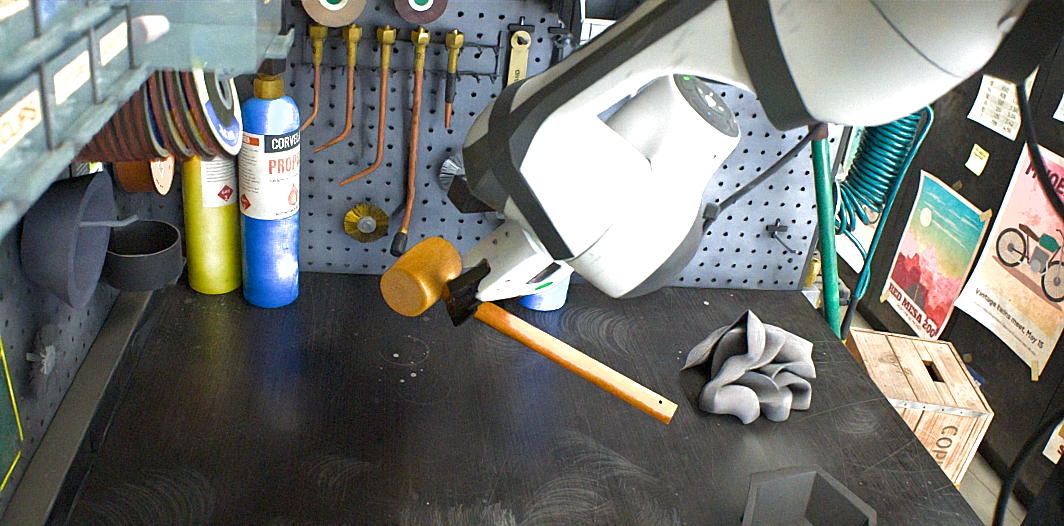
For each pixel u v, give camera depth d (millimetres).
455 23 997
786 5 404
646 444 863
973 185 2369
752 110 1065
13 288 654
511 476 807
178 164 1061
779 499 749
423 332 1028
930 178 2578
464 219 1117
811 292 1204
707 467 835
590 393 939
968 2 344
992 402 2225
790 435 889
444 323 1050
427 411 889
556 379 959
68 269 640
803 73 410
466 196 758
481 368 968
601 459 838
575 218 555
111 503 724
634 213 552
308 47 1001
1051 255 2031
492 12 993
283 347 974
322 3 938
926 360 1923
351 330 1019
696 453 854
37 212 649
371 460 812
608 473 819
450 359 980
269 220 990
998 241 2224
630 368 989
